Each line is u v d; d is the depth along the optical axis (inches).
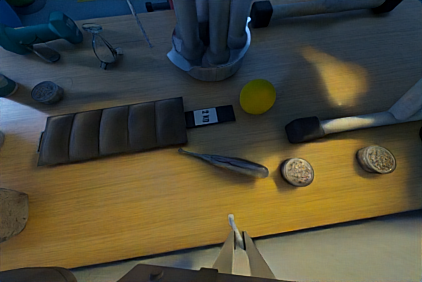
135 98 11.58
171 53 10.47
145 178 9.64
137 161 10.00
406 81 11.72
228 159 9.04
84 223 8.86
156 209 9.05
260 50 12.95
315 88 11.63
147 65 12.60
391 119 9.27
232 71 11.52
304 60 12.53
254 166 8.62
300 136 8.82
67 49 13.32
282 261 6.87
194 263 7.77
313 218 8.77
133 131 9.62
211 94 11.60
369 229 8.45
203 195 9.26
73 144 9.42
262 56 12.73
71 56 13.05
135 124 9.72
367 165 9.20
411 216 9.20
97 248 8.45
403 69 12.09
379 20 13.90
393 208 8.88
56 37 12.65
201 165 9.86
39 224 8.88
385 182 9.35
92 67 12.62
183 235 8.59
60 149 9.47
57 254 8.39
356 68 12.19
